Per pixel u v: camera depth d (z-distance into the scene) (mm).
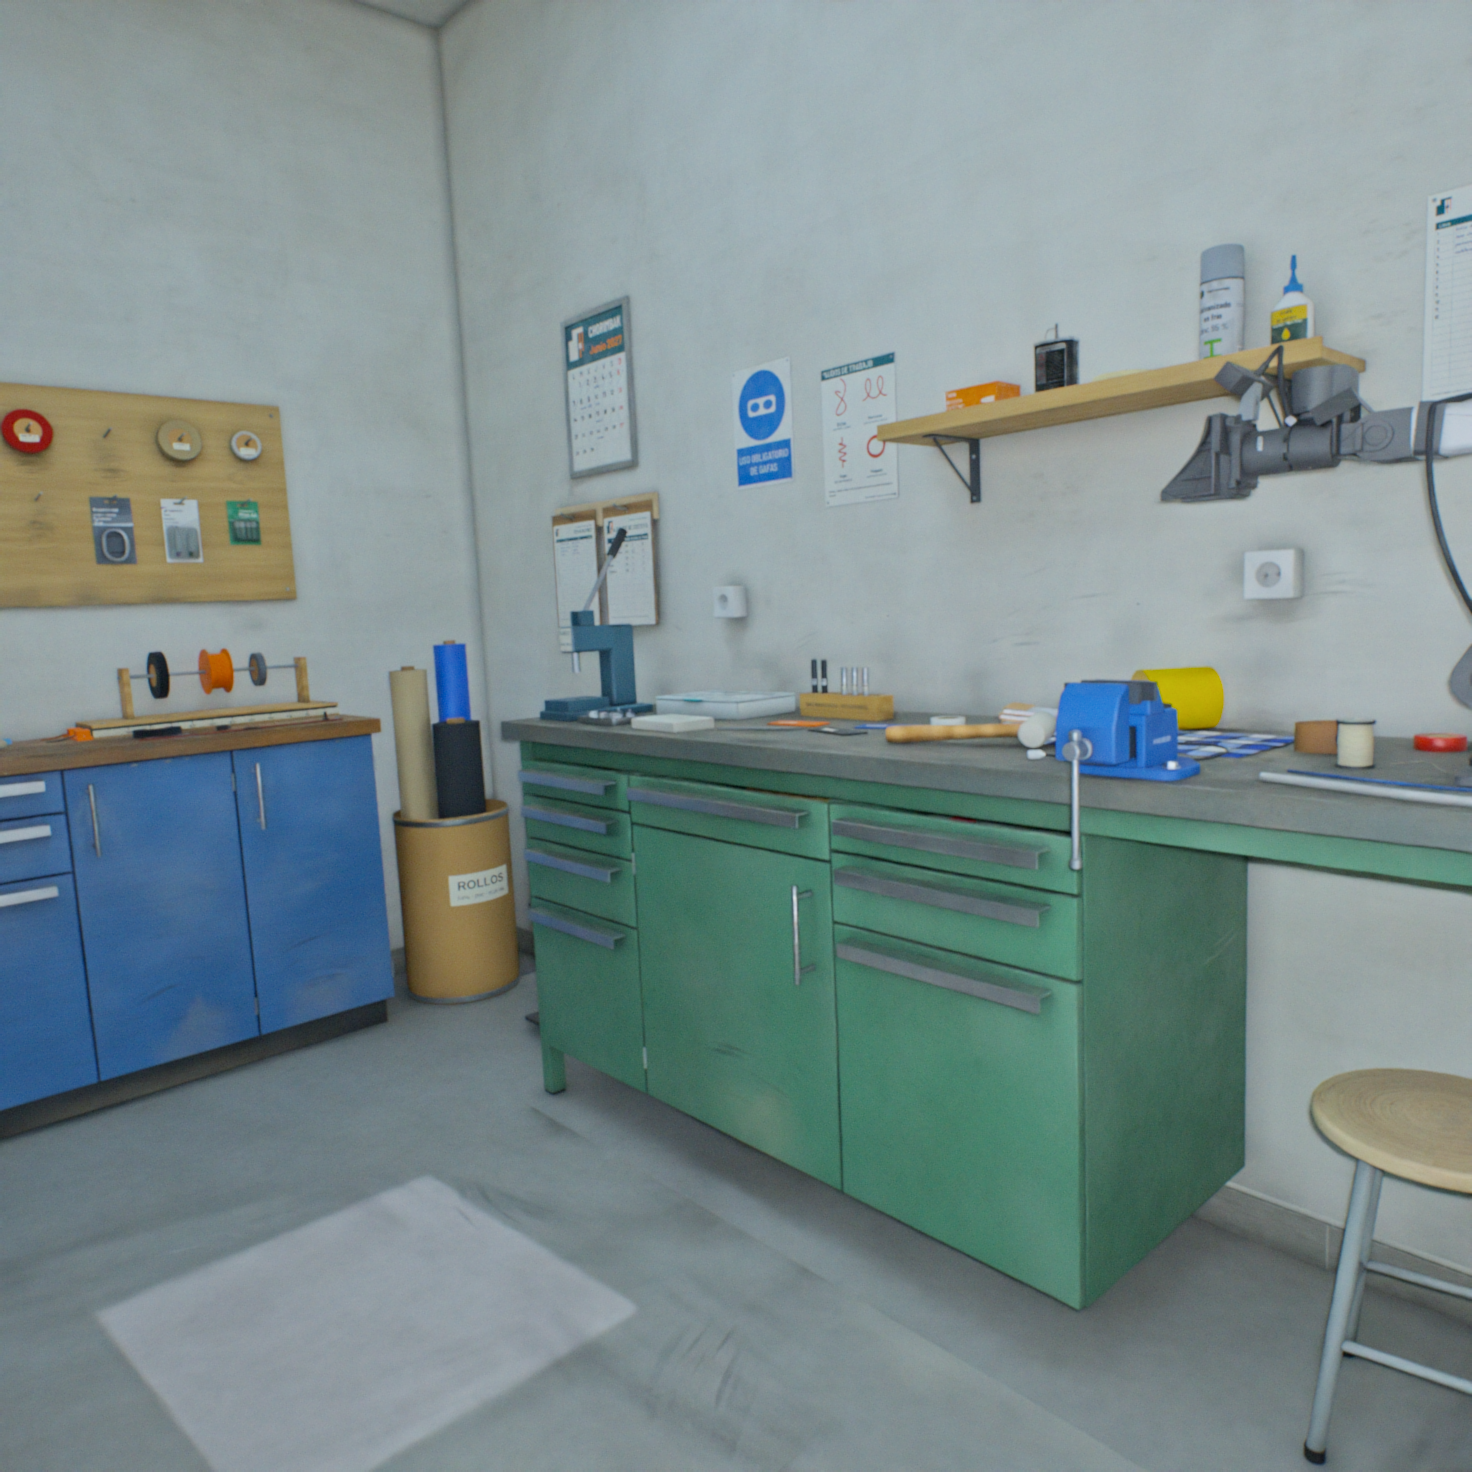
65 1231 2069
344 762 2883
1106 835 1414
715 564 2718
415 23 3366
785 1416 1514
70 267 2785
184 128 2945
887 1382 1571
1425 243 1523
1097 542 1944
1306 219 1633
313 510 3238
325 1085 2672
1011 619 2096
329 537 3275
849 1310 1734
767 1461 1436
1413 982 1642
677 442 2774
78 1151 2388
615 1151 2280
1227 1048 1772
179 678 3015
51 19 2727
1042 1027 1485
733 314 2569
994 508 2096
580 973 2361
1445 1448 1407
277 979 2795
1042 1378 1565
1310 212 1627
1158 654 1883
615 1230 1988
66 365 2791
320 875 2856
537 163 3091
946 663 2223
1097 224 1877
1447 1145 1301
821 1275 1828
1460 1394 1498
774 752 1804
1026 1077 1515
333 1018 2970
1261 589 1698
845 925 1753
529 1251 1935
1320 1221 1782
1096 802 1372
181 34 2927
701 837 2004
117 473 2868
